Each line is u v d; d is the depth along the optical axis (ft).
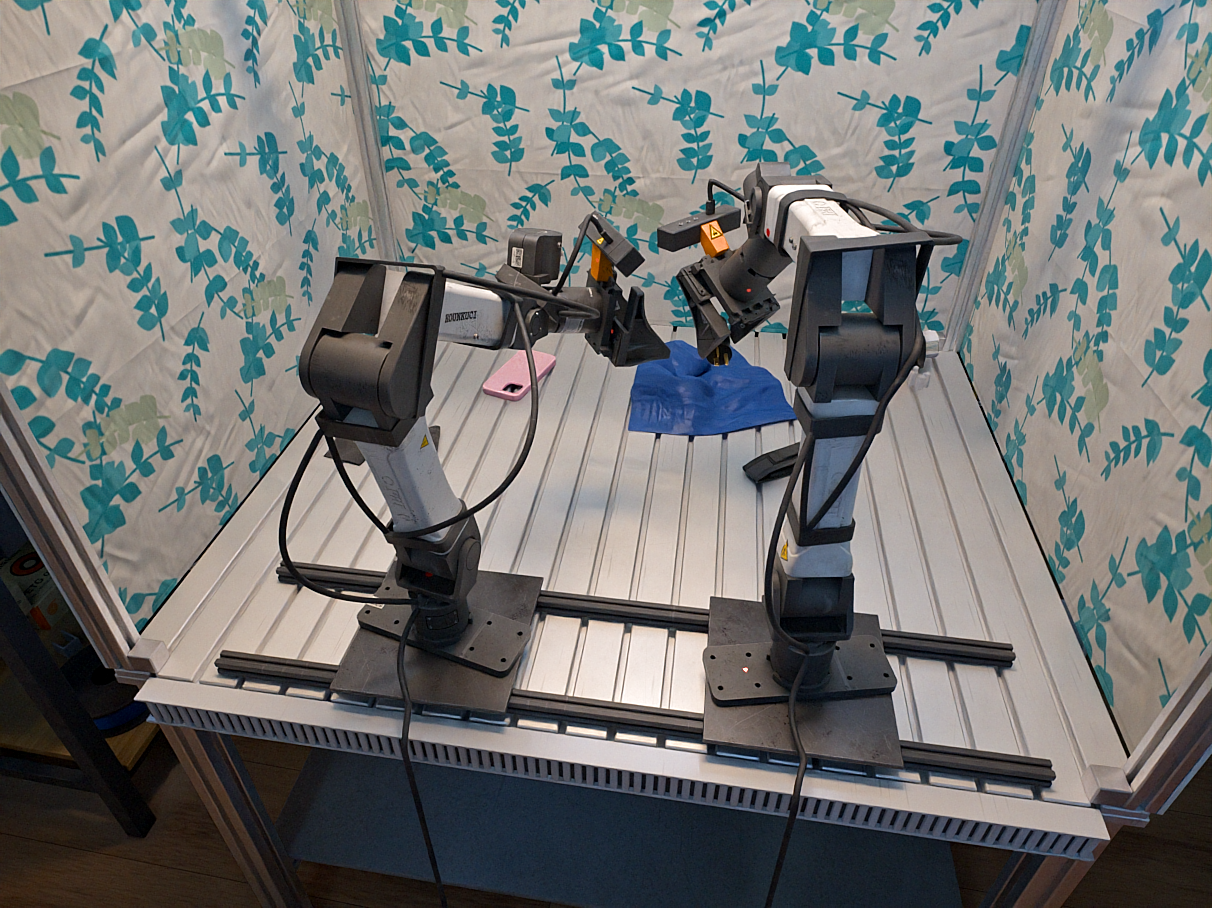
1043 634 3.063
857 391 2.256
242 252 3.585
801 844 4.156
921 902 3.919
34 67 2.430
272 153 3.755
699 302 3.231
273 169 3.775
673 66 4.211
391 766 4.539
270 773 5.344
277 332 3.936
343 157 4.462
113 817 5.108
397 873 4.062
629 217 4.740
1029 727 2.738
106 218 2.769
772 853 4.120
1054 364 3.486
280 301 3.939
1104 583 2.911
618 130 4.452
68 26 2.541
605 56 4.236
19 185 2.414
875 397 2.207
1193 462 2.453
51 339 2.581
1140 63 2.980
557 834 4.212
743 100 4.254
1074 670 2.927
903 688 2.874
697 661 2.978
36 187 2.474
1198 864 4.799
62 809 5.155
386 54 4.411
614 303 3.101
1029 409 3.709
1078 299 3.313
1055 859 2.776
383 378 2.051
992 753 2.587
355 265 2.202
